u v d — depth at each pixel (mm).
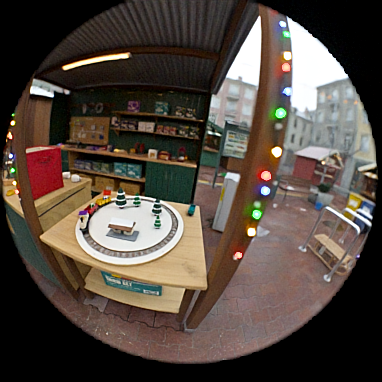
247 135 3455
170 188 2141
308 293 812
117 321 565
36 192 481
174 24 759
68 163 2047
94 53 1050
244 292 964
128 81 2075
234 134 3456
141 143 2453
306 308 644
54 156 595
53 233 440
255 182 286
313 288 852
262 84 254
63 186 703
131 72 1737
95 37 798
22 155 306
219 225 1881
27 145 1843
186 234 690
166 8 564
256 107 286
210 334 586
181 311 599
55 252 546
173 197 2185
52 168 593
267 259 1392
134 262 443
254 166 278
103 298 706
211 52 1097
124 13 555
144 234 610
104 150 2190
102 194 936
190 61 1368
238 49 991
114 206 790
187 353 426
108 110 2184
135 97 2207
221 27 743
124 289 700
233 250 343
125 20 652
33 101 1649
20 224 406
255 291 966
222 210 1818
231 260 355
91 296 657
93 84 2083
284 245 1657
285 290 927
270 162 273
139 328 564
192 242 636
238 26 687
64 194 659
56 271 470
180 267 479
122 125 2163
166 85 2198
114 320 565
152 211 767
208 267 1248
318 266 1156
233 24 615
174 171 2061
